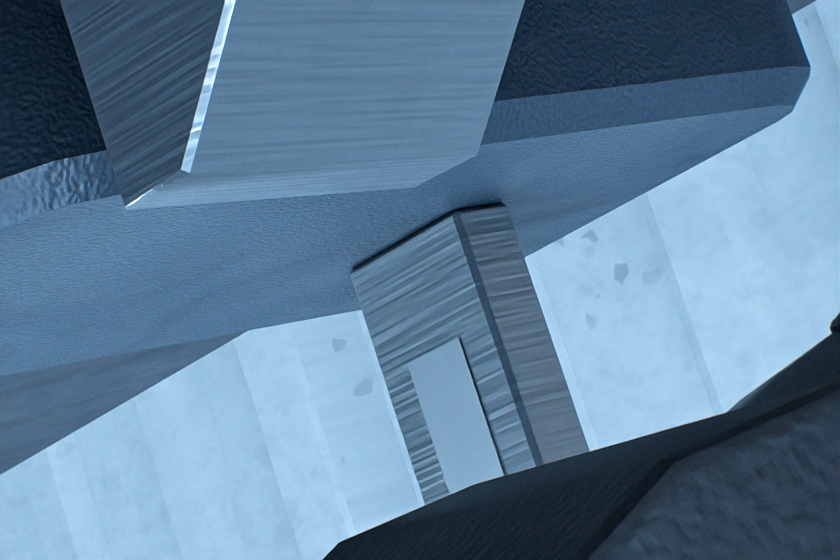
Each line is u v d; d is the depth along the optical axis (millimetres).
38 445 636
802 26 602
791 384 61
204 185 218
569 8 302
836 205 602
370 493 740
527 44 295
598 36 303
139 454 859
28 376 536
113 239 278
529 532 52
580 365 680
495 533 54
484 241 325
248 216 289
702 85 313
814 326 612
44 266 281
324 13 216
